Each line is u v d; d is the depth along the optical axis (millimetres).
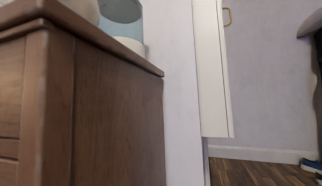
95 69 204
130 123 289
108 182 213
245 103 1593
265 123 1512
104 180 205
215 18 530
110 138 225
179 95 538
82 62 183
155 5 612
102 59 220
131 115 295
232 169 1340
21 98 143
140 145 326
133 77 316
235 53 1677
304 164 1279
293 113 1440
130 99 296
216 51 517
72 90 162
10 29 149
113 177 225
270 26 1581
